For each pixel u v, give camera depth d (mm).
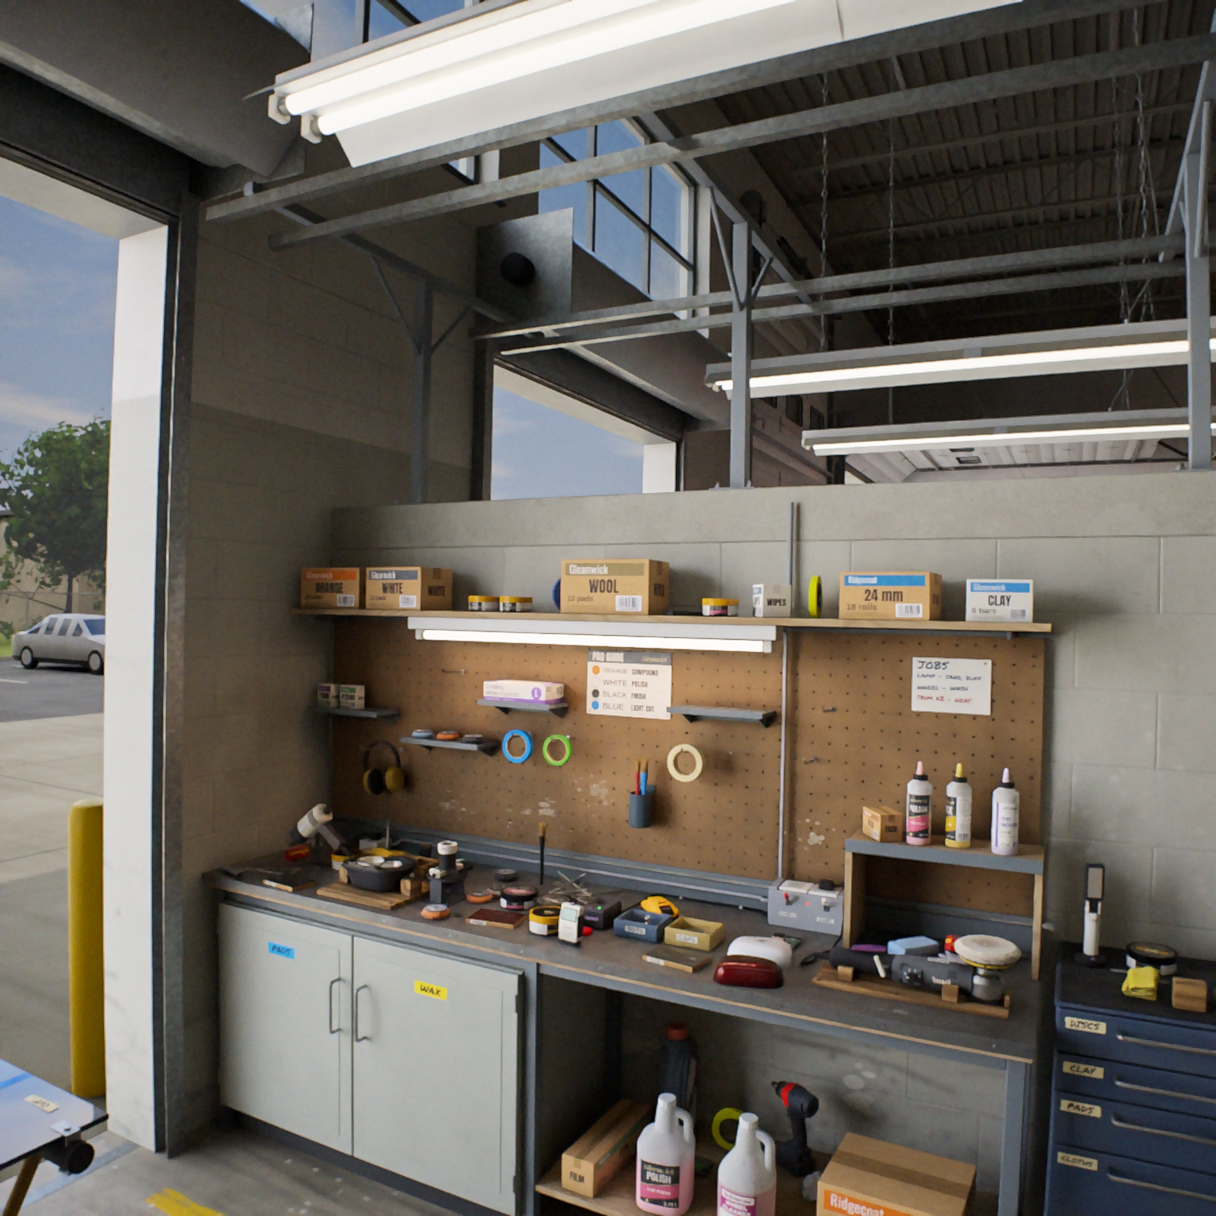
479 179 4680
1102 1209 1960
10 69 2400
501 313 4018
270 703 3360
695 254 7364
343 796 3553
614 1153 2557
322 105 2033
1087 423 5162
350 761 3539
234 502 3200
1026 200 9026
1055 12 1778
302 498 3489
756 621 2591
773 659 2789
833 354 4141
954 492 2584
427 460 3568
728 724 2851
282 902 2891
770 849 2784
